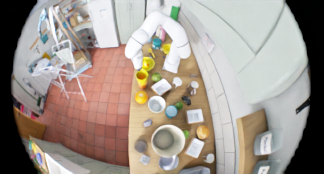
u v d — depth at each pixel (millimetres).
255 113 211
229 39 167
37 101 787
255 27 88
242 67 140
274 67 64
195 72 846
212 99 659
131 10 1464
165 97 686
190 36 1043
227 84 511
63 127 1025
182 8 1238
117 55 2038
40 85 945
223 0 146
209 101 697
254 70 110
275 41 50
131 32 1957
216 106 602
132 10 1468
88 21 1344
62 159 357
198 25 831
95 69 1774
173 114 605
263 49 82
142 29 407
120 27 1788
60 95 1311
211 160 426
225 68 527
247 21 103
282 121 108
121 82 1703
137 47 433
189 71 841
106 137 1186
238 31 138
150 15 368
